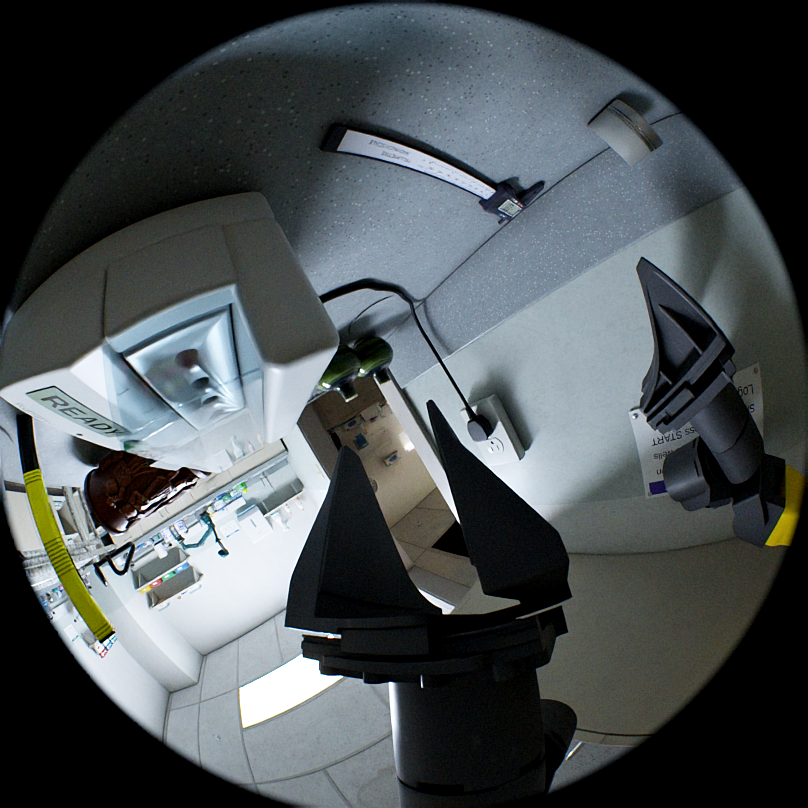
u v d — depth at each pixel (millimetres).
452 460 76
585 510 325
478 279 289
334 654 52
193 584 1530
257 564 2157
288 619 62
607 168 104
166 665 677
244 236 62
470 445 468
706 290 96
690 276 107
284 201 90
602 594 242
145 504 147
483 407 373
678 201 65
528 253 226
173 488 171
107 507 114
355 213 128
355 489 110
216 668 1085
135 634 644
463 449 77
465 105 59
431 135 81
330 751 351
